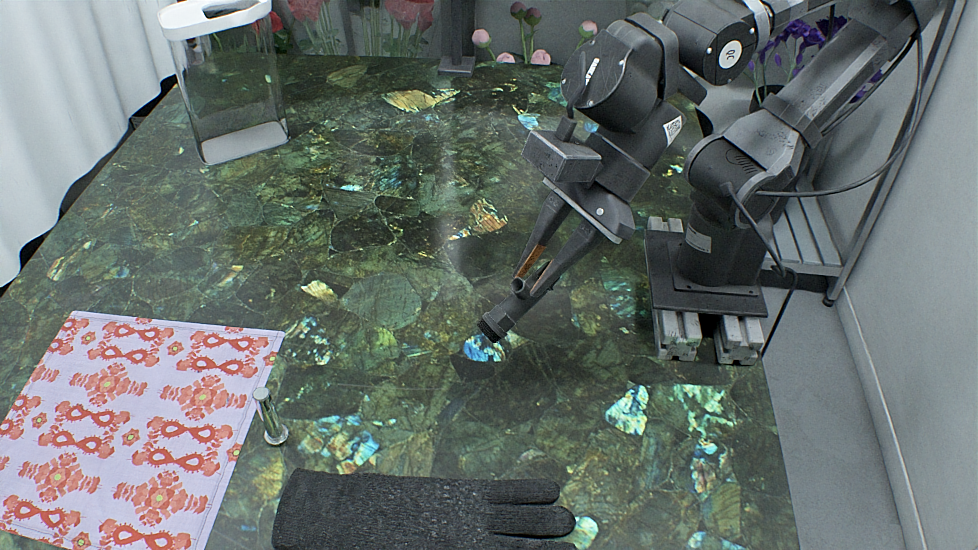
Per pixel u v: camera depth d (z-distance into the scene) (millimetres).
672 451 621
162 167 958
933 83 1289
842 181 1804
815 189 2001
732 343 674
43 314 738
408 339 722
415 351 710
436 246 831
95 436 619
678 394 670
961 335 1177
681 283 715
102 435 620
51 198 859
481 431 638
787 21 507
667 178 943
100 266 800
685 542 554
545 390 674
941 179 1287
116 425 630
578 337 726
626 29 471
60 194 897
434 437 633
